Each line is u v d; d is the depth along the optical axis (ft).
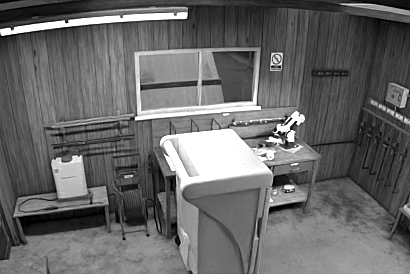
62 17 6.802
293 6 7.850
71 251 12.108
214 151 9.170
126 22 10.601
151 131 12.745
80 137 12.212
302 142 13.503
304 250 11.949
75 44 10.572
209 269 9.626
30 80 10.778
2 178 11.247
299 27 11.927
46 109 11.405
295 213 13.851
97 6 6.935
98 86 11.459
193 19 11.025
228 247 9.347
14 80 10.634
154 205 13.030
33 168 12.349
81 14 6.871
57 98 11.314
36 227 13.246
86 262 11.647
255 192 8.513
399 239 12.097
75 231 13.072
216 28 11.346
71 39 10.459
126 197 12.402
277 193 13.836
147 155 13.196
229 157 8.866
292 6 7.845
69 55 10.702
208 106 12.834
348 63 13.137
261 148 12.693
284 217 13.647
